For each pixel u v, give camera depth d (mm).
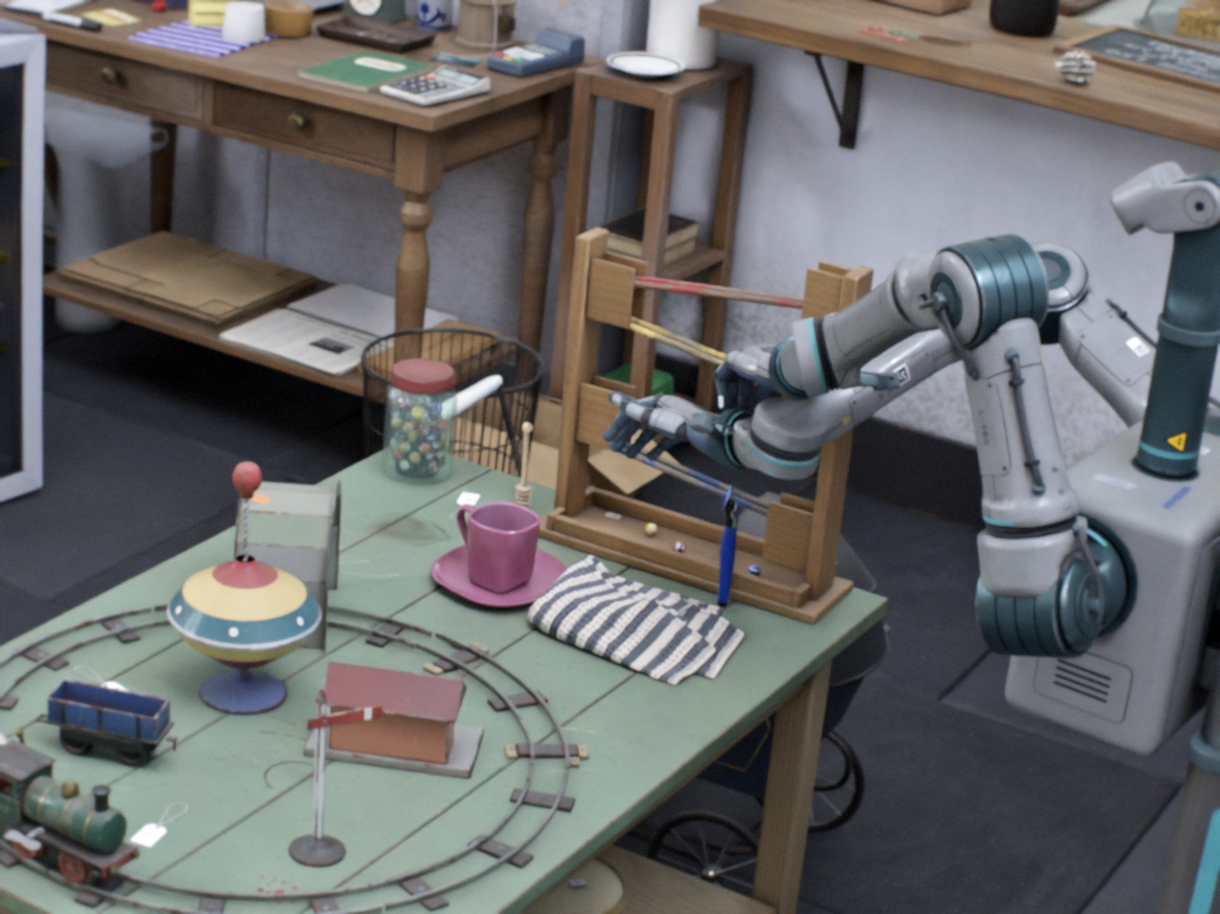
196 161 5206
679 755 2552
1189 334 2288
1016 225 4413
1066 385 4459
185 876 2263
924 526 4633
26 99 4101
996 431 2207
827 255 4633
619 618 2736
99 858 2190
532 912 2771
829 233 4617
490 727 2571
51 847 2229
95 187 5104
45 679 2574
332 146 4340
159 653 2655
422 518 3021
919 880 3510
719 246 4688
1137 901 3496
